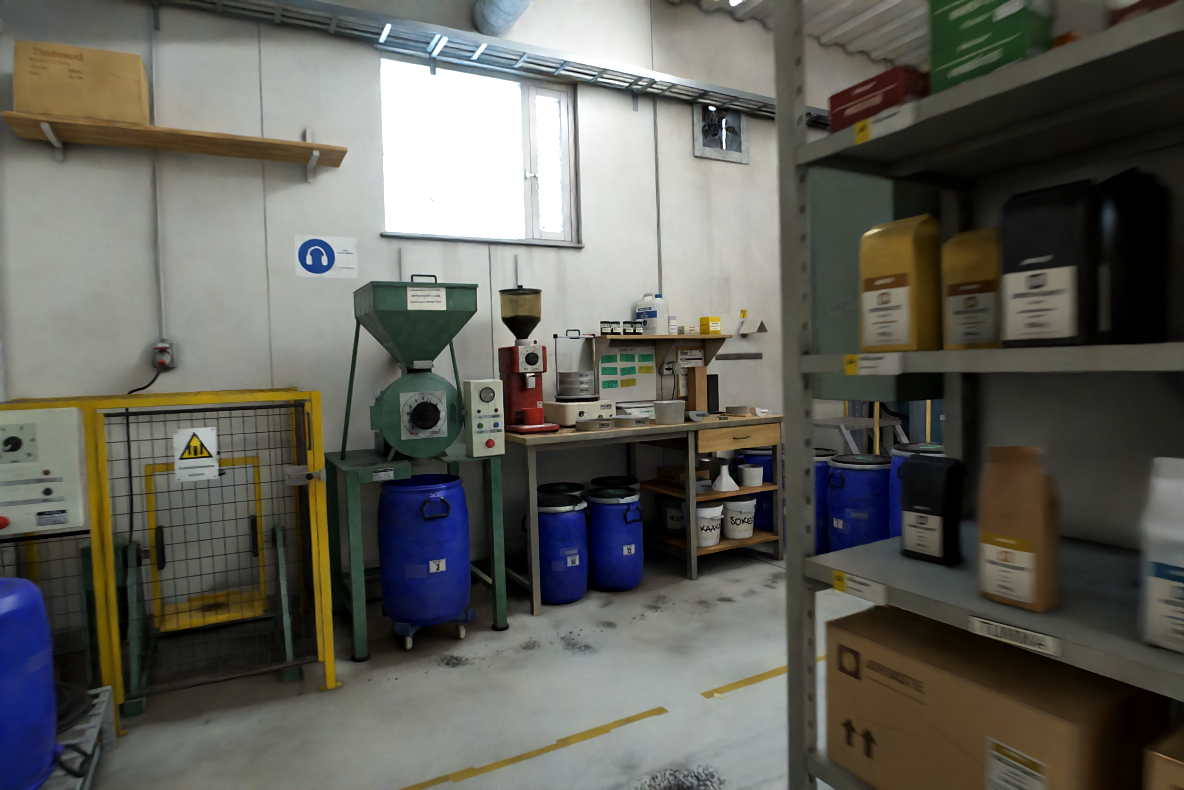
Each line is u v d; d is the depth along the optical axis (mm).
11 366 2798
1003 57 867
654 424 3668
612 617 3186
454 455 3085
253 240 3240
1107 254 999
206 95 3128
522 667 2680
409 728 2238
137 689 2413
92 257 2929
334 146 3119
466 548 2967
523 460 3943
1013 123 1028
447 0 3673
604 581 3541
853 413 5164
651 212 4339
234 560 3225
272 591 3308
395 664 2736
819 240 1510
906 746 1014
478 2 3653
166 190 3060
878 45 5170
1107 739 838
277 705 2411
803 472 1158
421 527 2810
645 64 4298
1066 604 902
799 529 1164
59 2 2844
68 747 1700
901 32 4962
